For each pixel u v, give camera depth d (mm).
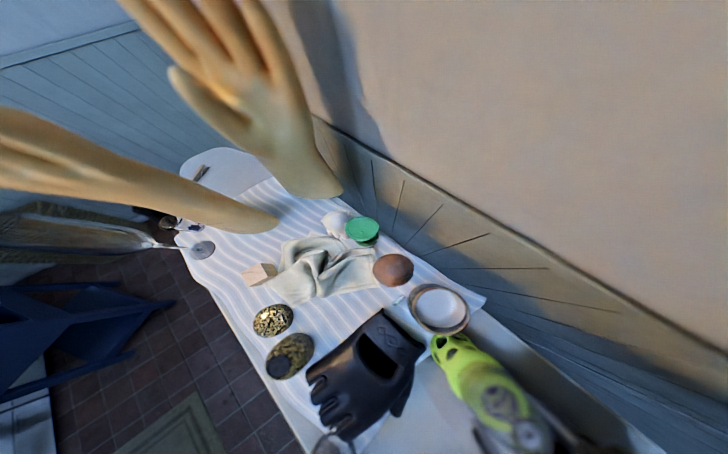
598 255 176
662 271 147
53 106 816
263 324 287
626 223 138
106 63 806
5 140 110
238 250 373
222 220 300
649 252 143
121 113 949
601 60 89
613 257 167
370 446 234
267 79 181
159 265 1291
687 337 171
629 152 107
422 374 263
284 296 312
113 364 1031
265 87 185
